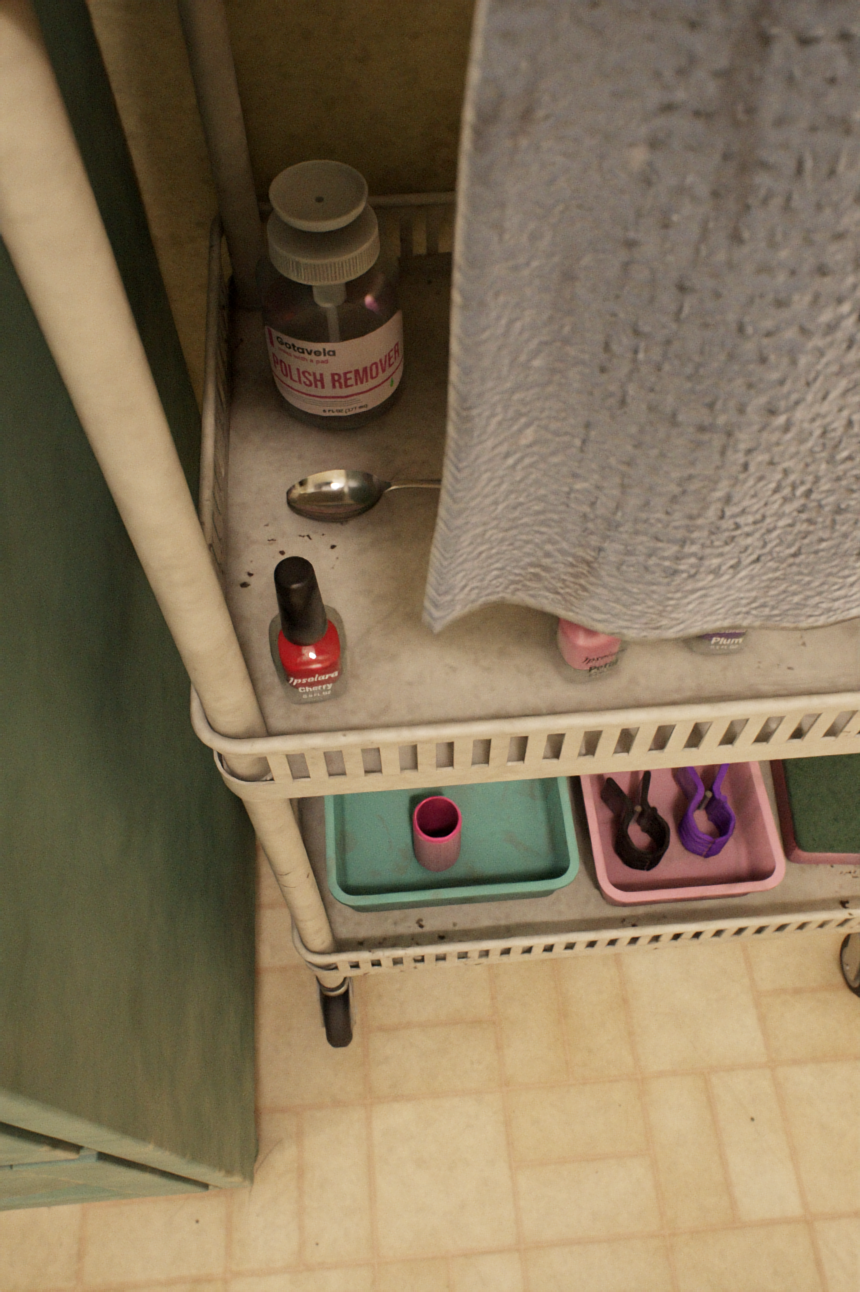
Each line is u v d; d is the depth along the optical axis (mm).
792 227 127
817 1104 755
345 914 693
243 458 496
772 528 186
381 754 382
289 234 436
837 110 116
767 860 677
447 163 538
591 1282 699
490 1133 746
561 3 108
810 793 703
